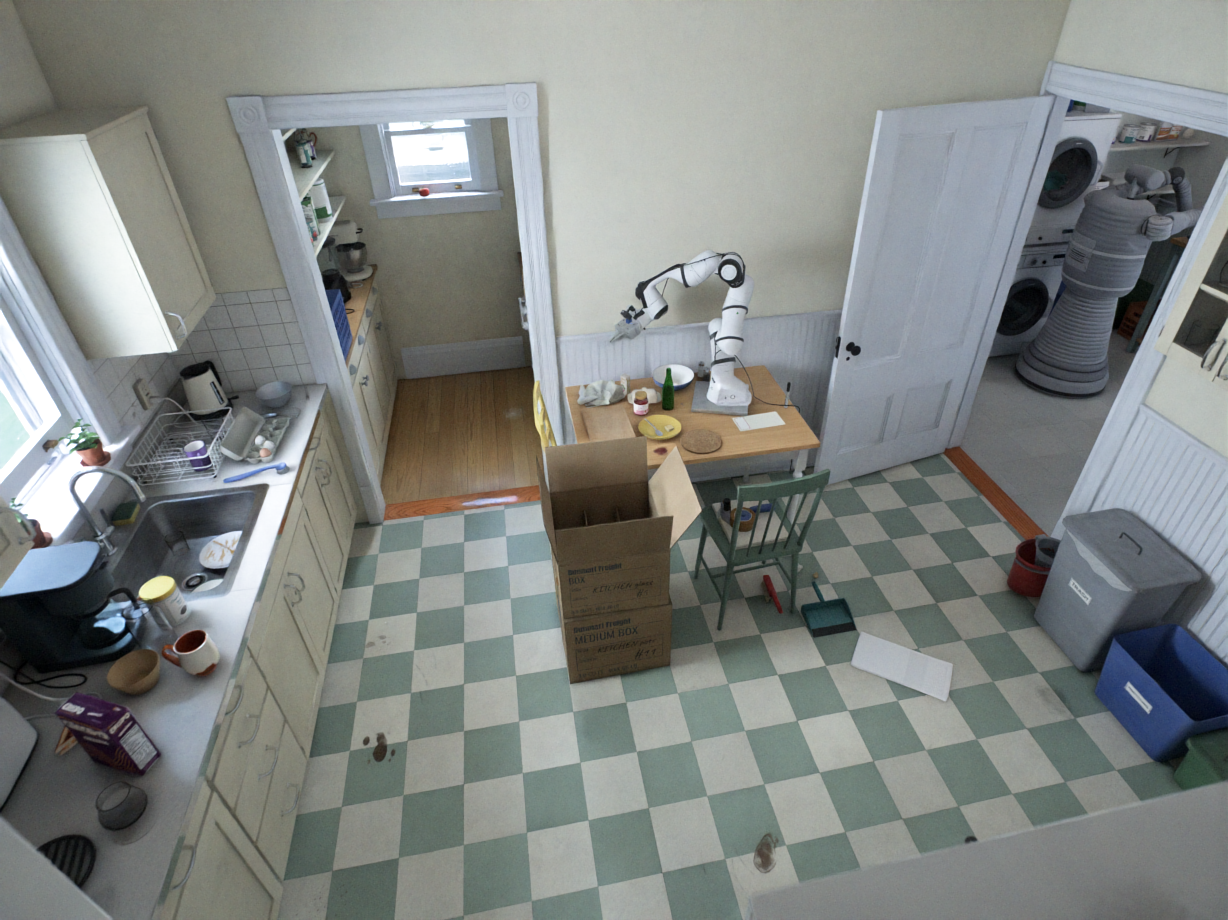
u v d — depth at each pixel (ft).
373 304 14.696
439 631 10.599
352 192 14.349
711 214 10.621
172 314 8.231
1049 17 9.896
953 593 11.071
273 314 10.182
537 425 10.117
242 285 9.878
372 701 9.601
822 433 12.554
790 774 8.660
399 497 13.257
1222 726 8.270
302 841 8.064
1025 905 2.350
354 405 11.555
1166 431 9.140
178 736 5.944
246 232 9.486
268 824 7.182
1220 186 8.019
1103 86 9.404
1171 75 8.498
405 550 12.064
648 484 9.816
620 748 8.987
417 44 8.624
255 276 9.842
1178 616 9.276
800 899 2.379
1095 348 15.340
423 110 9.005
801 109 9.976
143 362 9.503
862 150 10.495
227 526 8.909
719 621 10.448
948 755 8.825
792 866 7.773
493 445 14.628
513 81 9.067
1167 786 8.434
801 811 8.278
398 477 13.769
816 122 10.123
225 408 9.589
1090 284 14.621
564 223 10.269
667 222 10.561
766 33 9.314
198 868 5.746
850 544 12.035
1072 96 9.921
